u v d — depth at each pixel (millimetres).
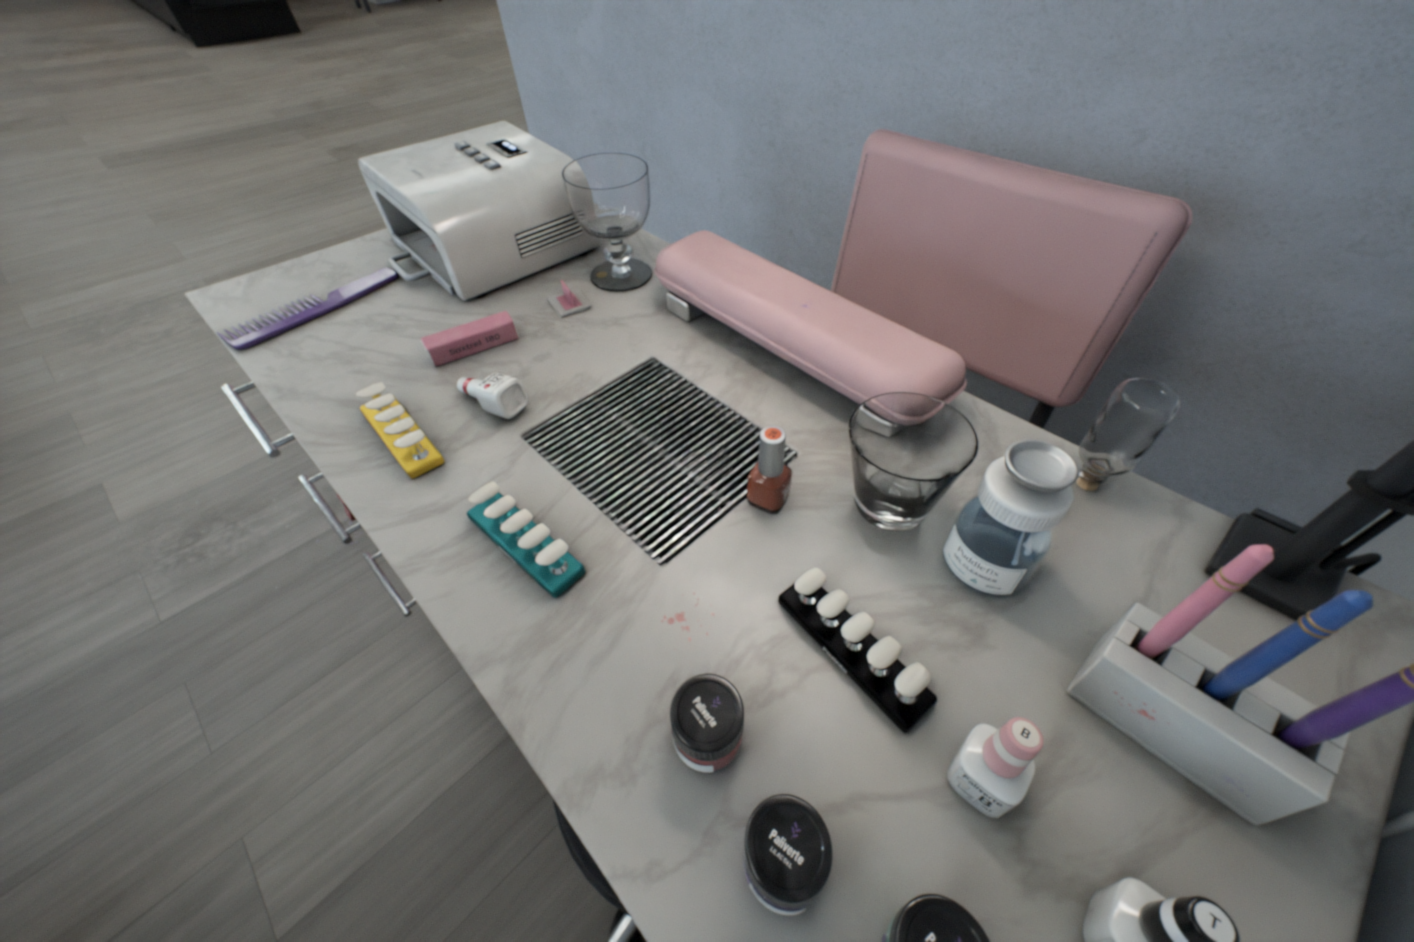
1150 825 349
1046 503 383
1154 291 911
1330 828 350
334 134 3204
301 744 1127
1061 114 880
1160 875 335
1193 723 339
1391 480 368
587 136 1723
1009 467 380
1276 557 434
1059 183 735
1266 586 435
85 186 2762
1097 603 440
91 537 1466
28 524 1498
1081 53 833
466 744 1113
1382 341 780
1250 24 722
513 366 649
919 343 536
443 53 4182
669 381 626
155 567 1402
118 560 1419
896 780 364
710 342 669
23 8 4724
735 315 611
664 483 574
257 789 1082
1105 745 377
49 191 2724
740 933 319
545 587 450
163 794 1086
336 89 3680
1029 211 759
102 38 4286
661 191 1608
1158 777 365
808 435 565
